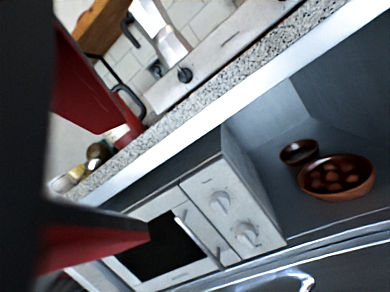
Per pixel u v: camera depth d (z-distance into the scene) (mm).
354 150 501
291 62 263
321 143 608
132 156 331
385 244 330
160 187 425
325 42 249
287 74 269
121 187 399
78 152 1192
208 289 458
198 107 280
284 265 391
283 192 537
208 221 397
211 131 563
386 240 329
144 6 436
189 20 815
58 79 70
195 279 486
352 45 354
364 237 348
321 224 394
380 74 339
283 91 780
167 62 478
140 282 515
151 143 315
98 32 757
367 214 359
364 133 499
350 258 353
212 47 373
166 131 303
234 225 388
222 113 305
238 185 350
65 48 62
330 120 636
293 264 383
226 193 354
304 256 381
